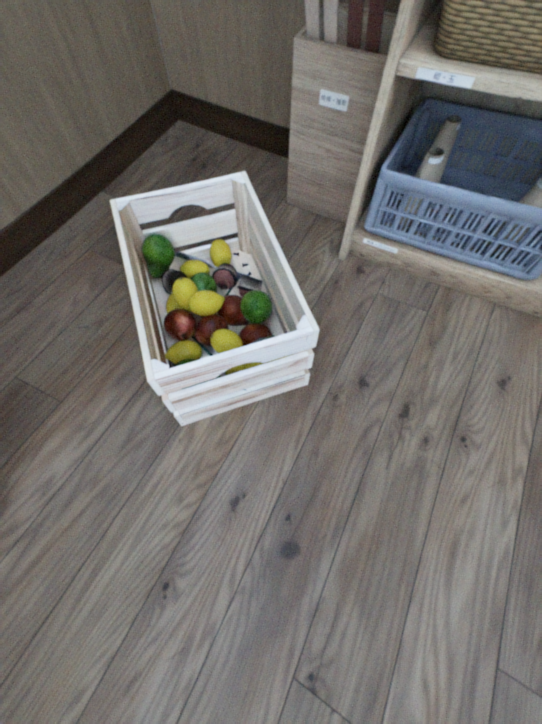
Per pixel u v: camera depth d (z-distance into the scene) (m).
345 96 0.852
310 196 1.100
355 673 0.620
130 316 0.965
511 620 0.652
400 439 0.794
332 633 0.642
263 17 1.012
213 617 0.654
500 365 0.877
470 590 0.670
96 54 1.042
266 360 0.677
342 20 0.893
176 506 0.737
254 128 1.254
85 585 0.682
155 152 1.298
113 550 0.705
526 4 0.555
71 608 0.668
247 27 1.048
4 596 0.680
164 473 0.768
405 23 0.607
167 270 0.930
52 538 0.719
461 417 0.817
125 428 0.817
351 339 0.919
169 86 1.303
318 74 0.847
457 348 0.901
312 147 0.980
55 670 0.631
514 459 0.774
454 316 0.946
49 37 0.929
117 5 1.047
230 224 0.953
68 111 1.029
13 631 0.657
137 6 1.098
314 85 0.867
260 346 0.626
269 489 0.748
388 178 0.817
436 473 0.761
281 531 0.712
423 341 0.912
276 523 0.719
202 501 0.740
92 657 0.636
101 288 1.012
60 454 0.794
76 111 1.048
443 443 0.790
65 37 0.960
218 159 1.279
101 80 1.079
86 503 0.746
